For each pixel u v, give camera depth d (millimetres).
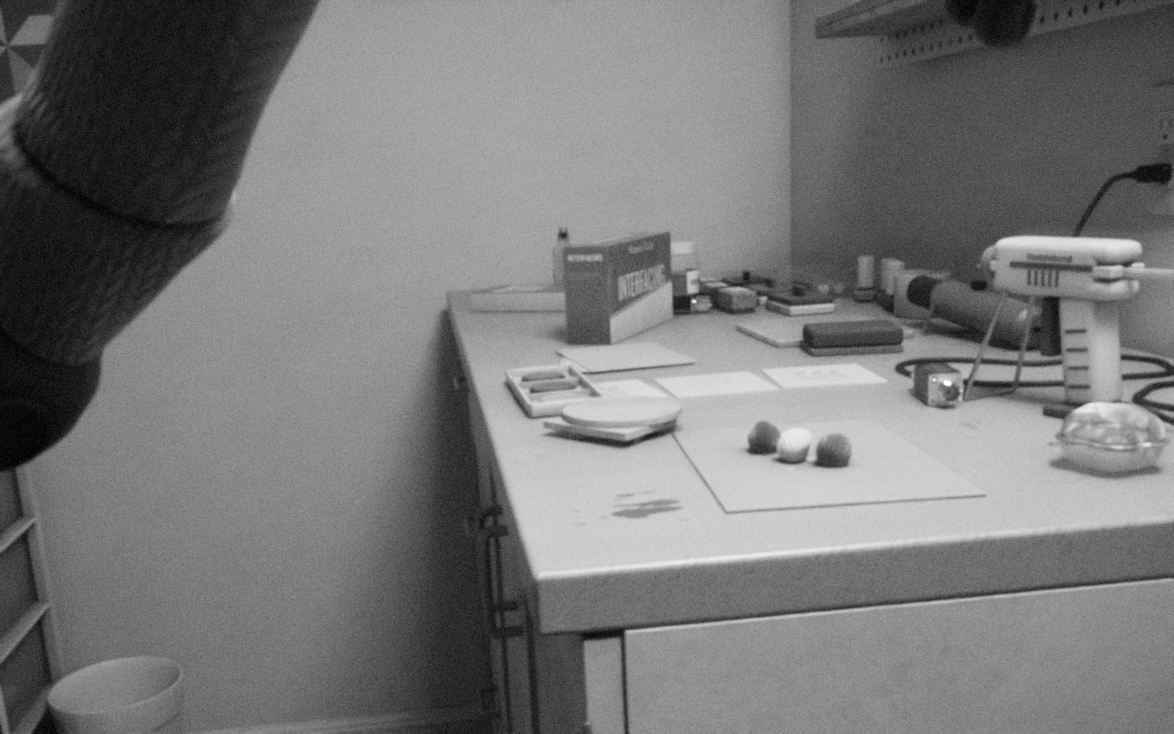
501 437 857
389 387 2044
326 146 1936
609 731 589
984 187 1347
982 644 598
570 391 969
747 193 2030
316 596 2121
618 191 2005
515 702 1367
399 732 2189
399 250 1989
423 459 2082
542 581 564
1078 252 786
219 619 2112
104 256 358
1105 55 1095
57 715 1880
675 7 1943
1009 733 612
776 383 998
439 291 2013
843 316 1323
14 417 385
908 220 1561
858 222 1738
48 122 340
